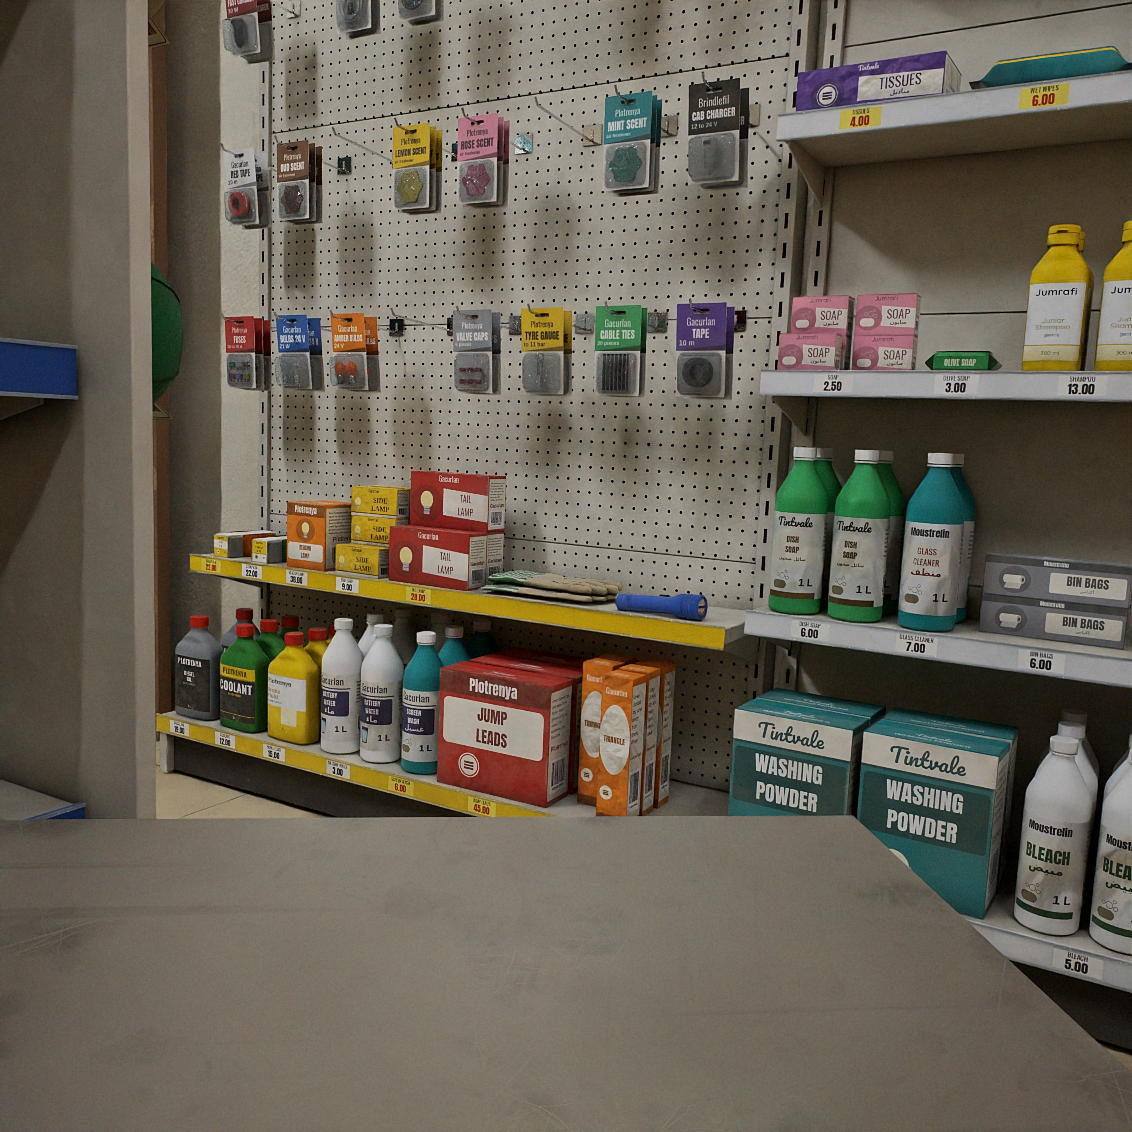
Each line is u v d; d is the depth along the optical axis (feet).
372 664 6.693
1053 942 4.661
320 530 7.193
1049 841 4.700
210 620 9.028
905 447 5.767
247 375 7.557
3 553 2.824
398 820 0.517
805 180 6.019
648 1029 0.344
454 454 7.333
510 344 7.014
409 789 6.493
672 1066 0.324
